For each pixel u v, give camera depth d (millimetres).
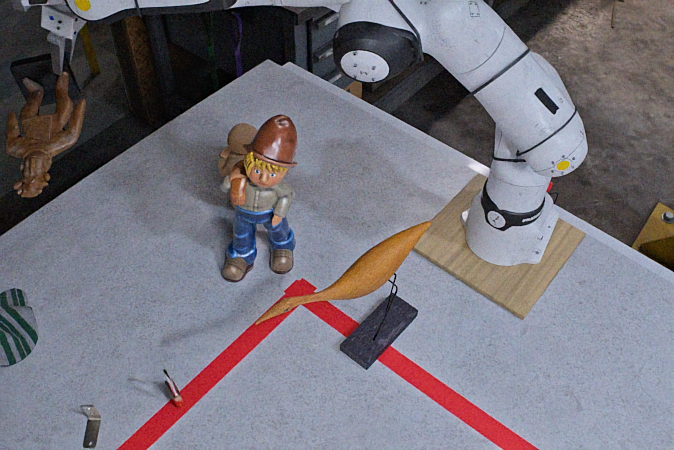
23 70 1089
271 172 1049
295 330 1167
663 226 2500
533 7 3620
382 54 851
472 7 858
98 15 852
